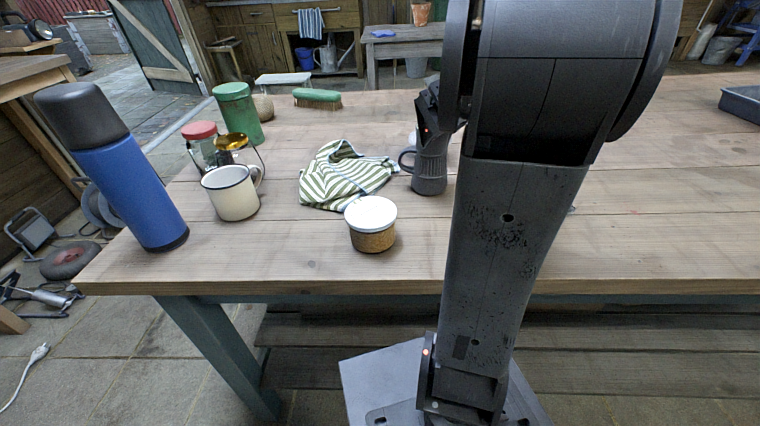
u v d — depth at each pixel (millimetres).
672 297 592
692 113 859
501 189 160
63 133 409
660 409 1035
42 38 1748
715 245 496
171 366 1235
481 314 232
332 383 915
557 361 928
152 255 548
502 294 217
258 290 508
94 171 442
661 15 107
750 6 3356
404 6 3948
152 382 1192
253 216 618
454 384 276
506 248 190
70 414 1123
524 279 204
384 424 364
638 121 841
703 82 1028
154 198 503
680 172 652
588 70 115
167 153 2670
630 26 108
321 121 963
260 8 3577
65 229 1942
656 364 908
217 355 766
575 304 991
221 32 3749
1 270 1698
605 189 623
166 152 2686
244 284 499
